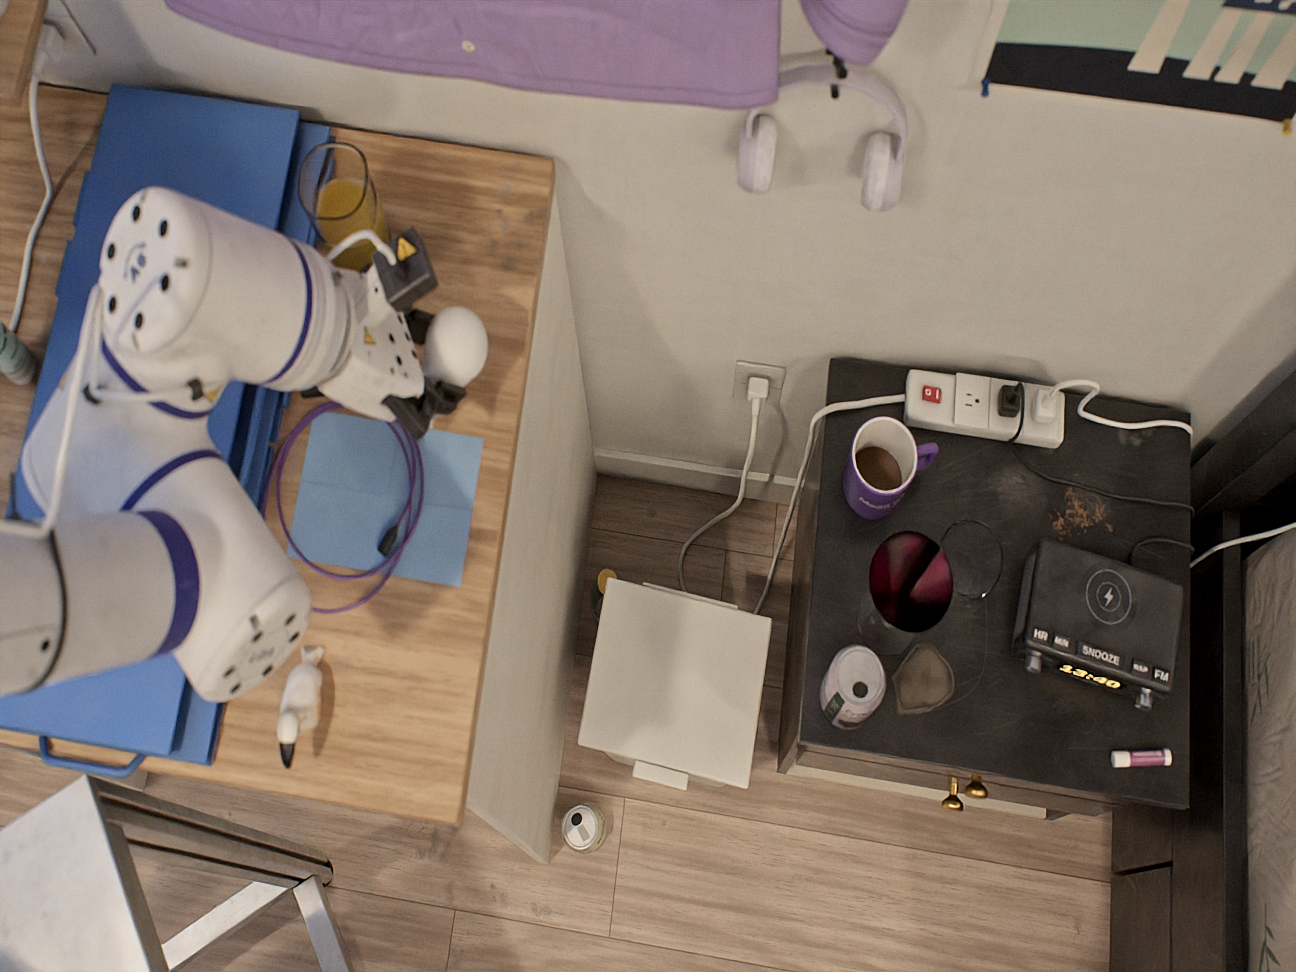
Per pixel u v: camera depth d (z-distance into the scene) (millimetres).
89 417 918
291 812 2041
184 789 2054
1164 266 1336
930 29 1073
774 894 1994
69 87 1376
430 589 1202
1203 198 1220
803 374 1716
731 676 1777
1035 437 1558
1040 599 1464
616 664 1785
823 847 2010
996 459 1578
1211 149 1153
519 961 1976
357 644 1190
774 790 2034
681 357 1732
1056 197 1258
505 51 1032
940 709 1502
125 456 912
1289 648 1524
